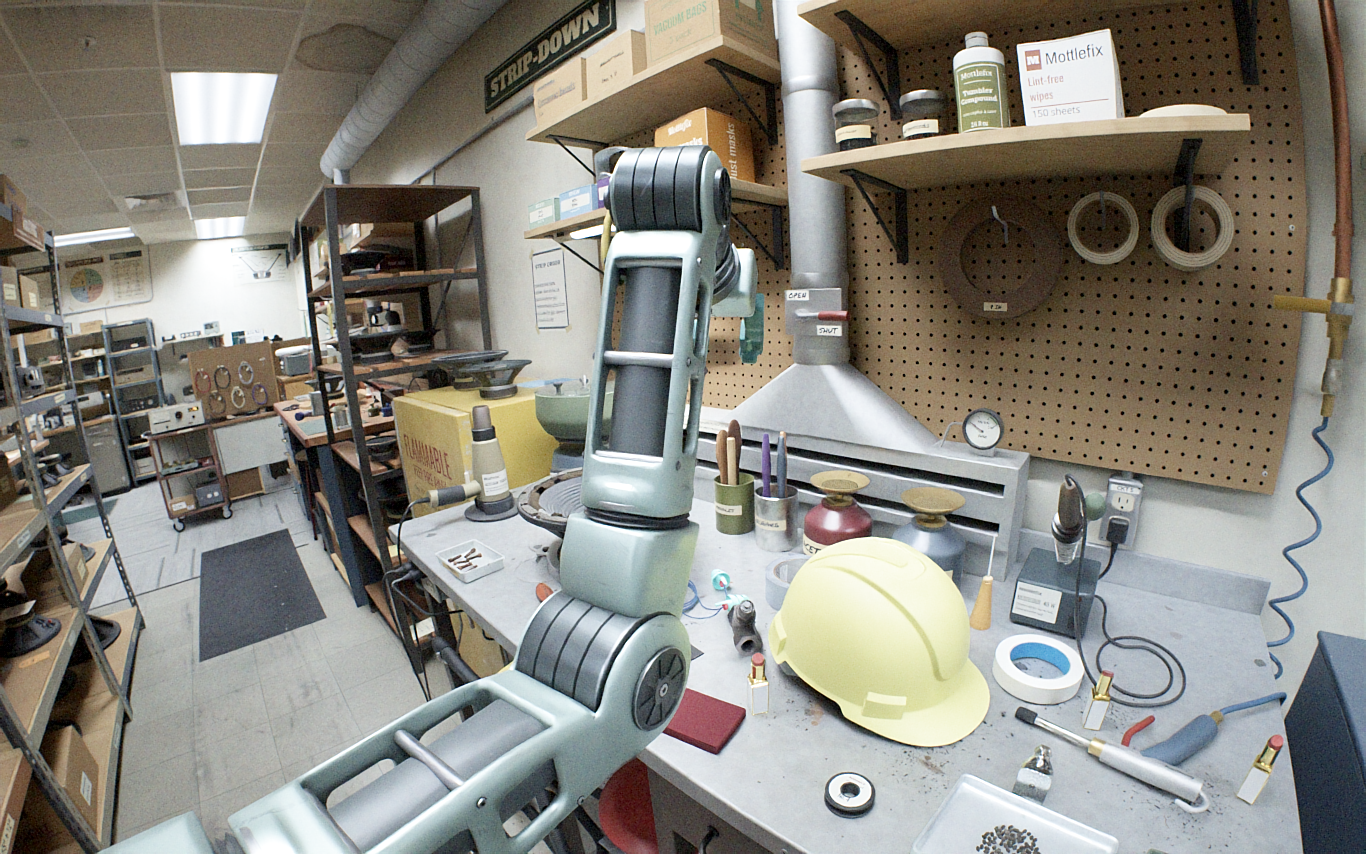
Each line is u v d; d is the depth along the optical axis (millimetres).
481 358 1606
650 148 324
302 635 2152
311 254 4849
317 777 198
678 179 307
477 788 204
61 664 1044
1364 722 309
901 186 839
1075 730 474
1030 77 543
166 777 1228
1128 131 446
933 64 769
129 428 4633
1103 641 608
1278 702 414
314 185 4107
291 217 5082
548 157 1611
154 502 4009
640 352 324
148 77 1634
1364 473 464
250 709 1631
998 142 551
